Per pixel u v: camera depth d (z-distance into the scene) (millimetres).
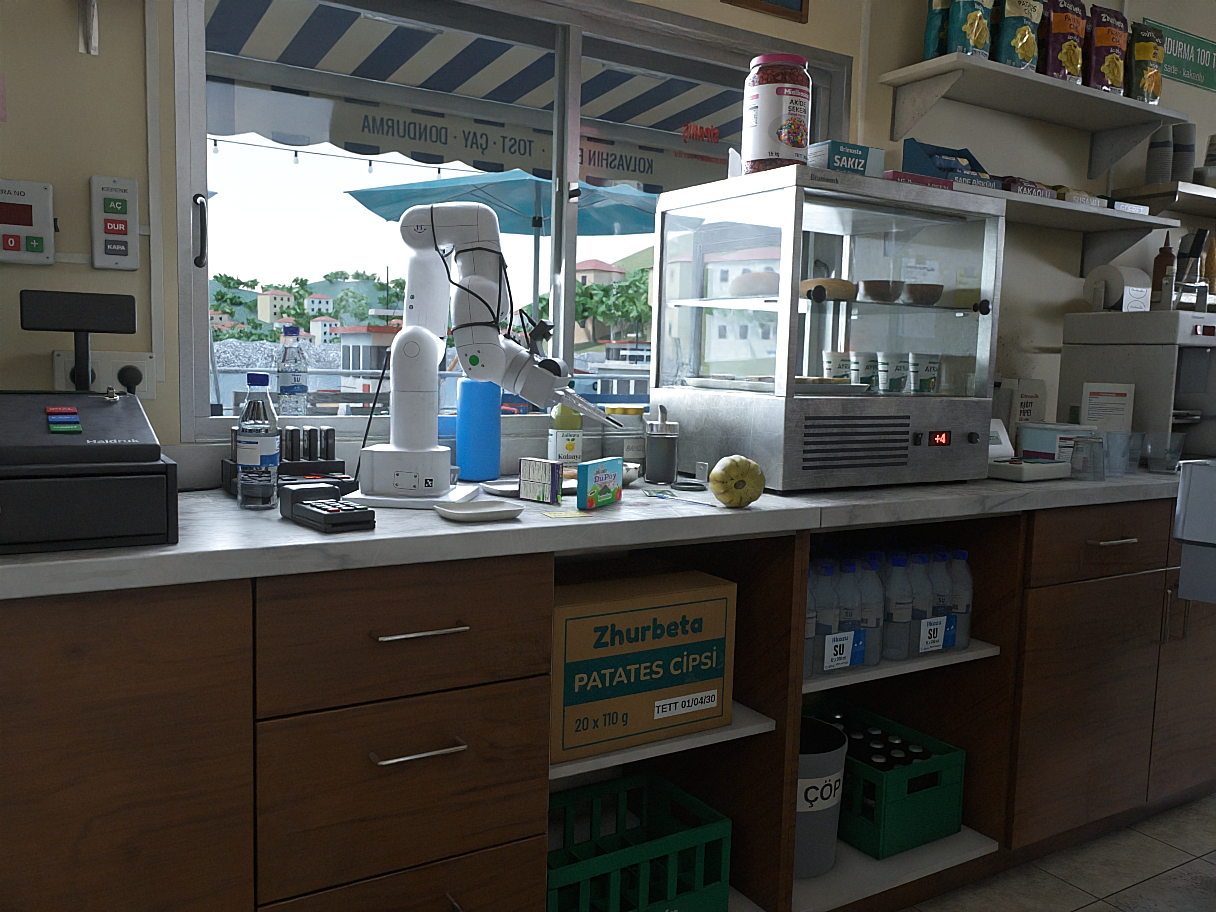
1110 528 2314
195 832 1305
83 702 1219
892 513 1893
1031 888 2281
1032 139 2925
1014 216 2801
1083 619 2295
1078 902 2227
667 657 1764
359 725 1407
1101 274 2854
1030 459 2377
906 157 2548
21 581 1150
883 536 2359
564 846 2004
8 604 1167
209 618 1286
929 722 2402
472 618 1482
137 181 1716
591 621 1670
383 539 1372
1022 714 2211
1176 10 3226
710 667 1821
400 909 1469
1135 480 2377
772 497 1895
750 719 1895
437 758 1476
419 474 1664
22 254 1610
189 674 1280
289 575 1334
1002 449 2446
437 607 1451
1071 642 2280
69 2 1639
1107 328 2776
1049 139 2965
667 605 1754
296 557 1311
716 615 1817
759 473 1729
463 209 1647
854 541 2284
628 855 1760
